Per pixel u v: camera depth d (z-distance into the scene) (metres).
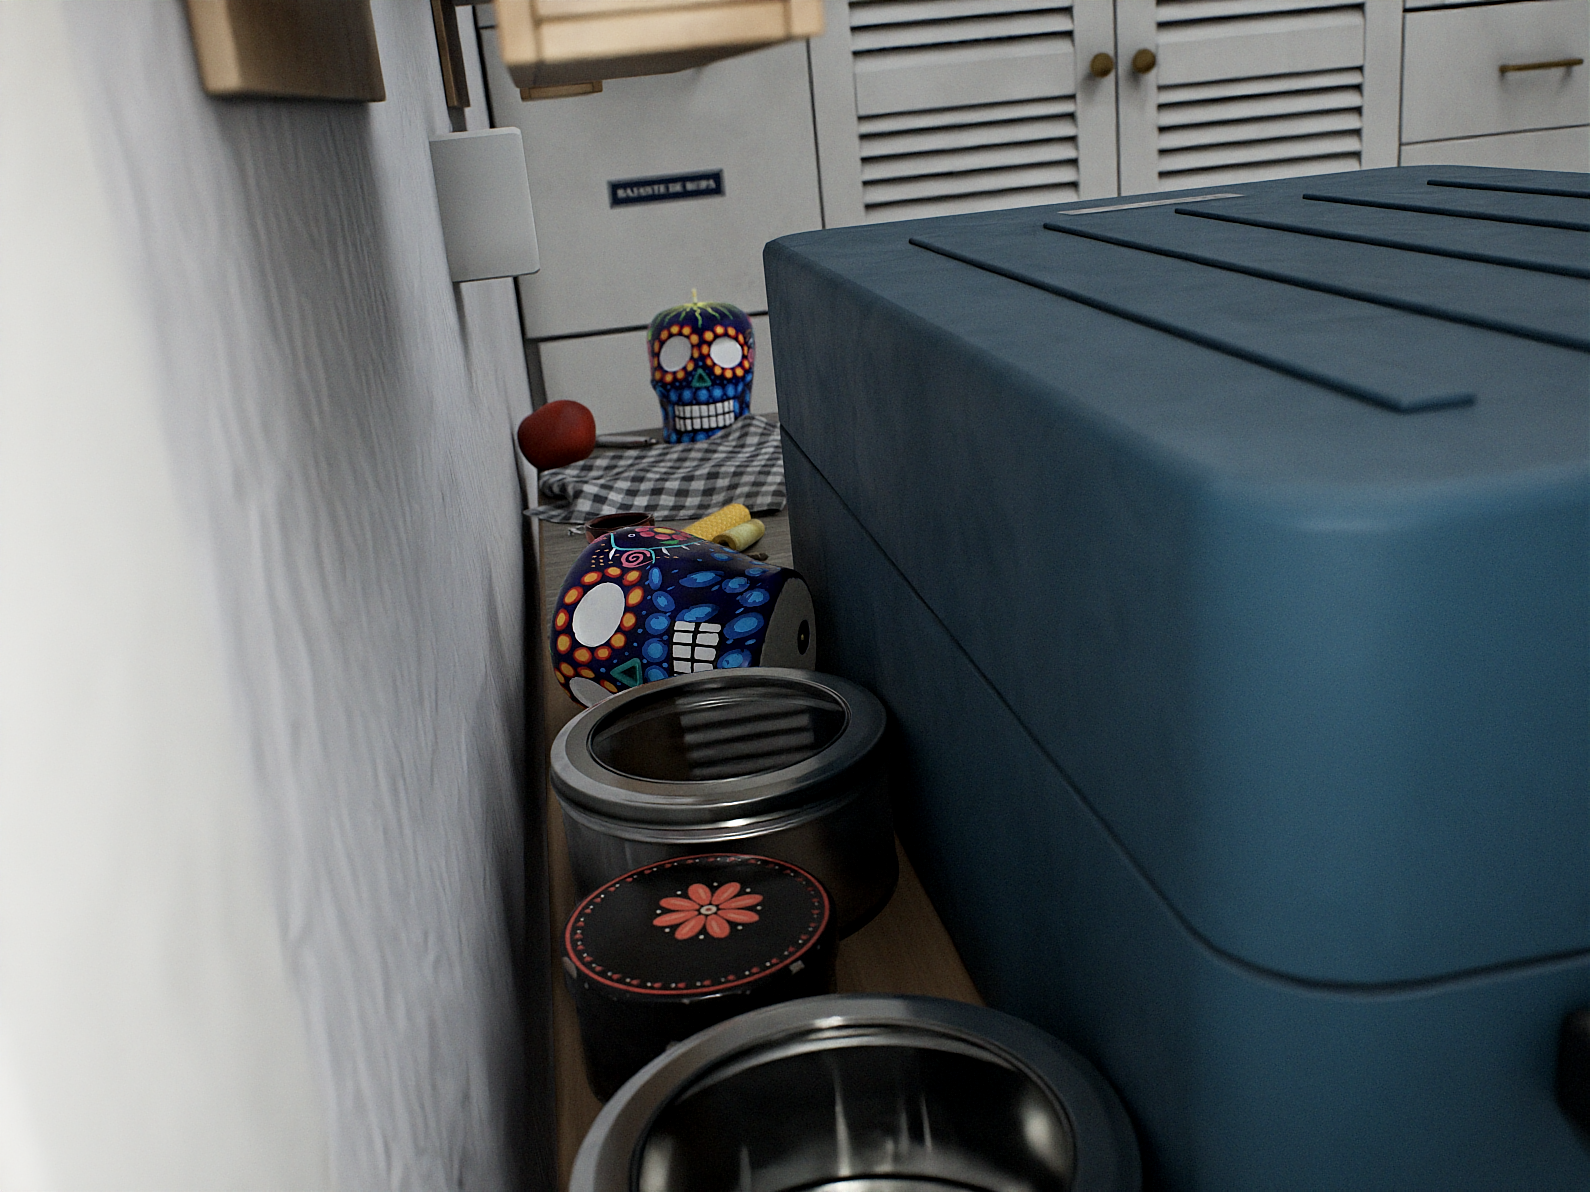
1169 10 1.983
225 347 0.223
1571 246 0.461
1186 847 0.279
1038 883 0.385
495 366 1.099
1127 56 1.986
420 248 0.593
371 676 0.316
